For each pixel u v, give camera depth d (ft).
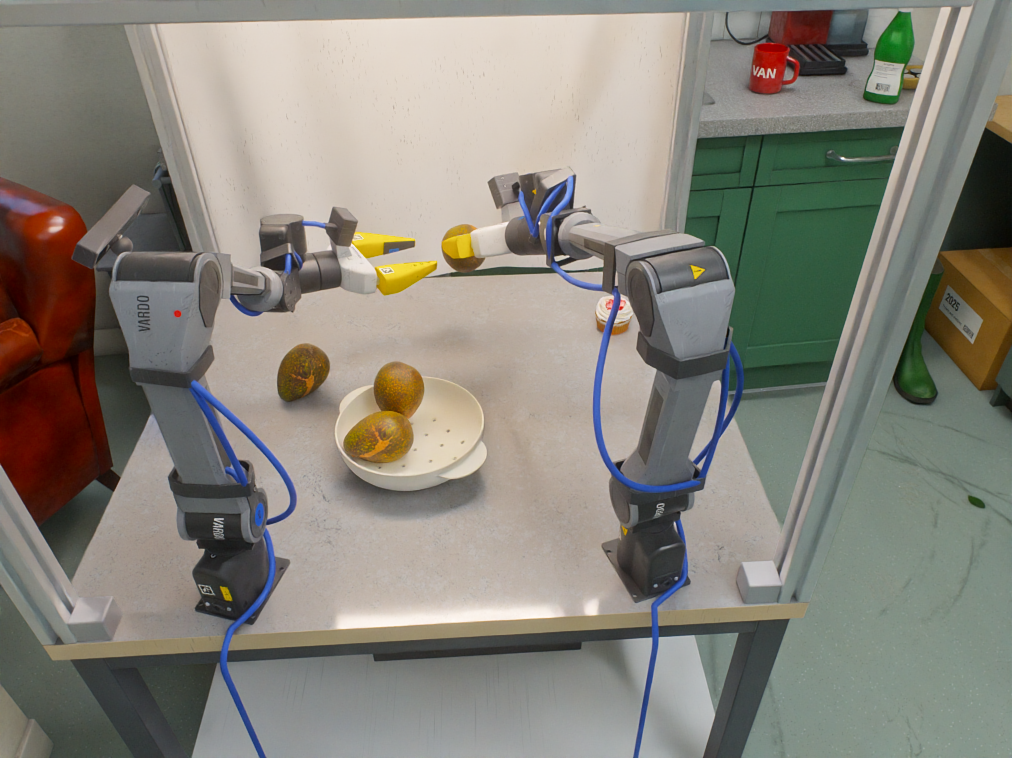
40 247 4.977
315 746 4.272
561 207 3.106
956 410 7.575
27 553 2.665
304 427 3.897
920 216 2.032
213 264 2.479
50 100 6.737
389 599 3.101
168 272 2.378
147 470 3.667
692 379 2.422
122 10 1.615
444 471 3.422
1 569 2.666
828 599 5.892
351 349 4.407
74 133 6.932
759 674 3.456
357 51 4.157
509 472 3.646
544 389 4.122
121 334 8.204
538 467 3.671
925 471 6.935
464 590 3.133
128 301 2.368
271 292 3.190
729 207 6.225
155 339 2.384
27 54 6.494
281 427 3.898
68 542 6.352
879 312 2.217
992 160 7.873
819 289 6.892
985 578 6.035
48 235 4.971
